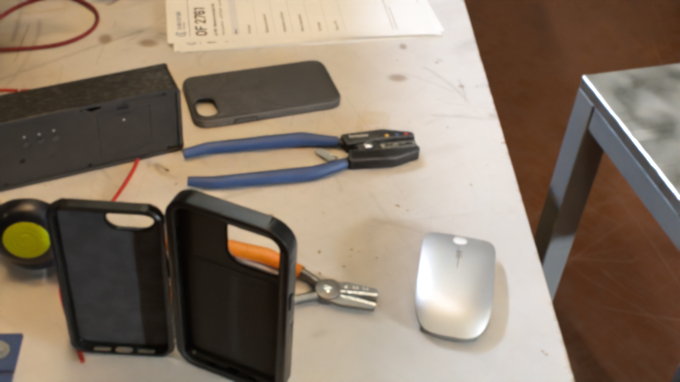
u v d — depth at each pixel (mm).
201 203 572
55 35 989
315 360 699
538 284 771
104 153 830
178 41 988
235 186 828
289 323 617
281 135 870
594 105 978
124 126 820
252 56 985
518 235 812
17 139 781
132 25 1013
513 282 771
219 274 620
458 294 726
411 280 765
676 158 899
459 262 752
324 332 719
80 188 819
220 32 1006
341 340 714
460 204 836
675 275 1966
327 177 851
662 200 887
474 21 2655
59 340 697
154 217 590
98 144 821
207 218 588
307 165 862
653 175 892
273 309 621
